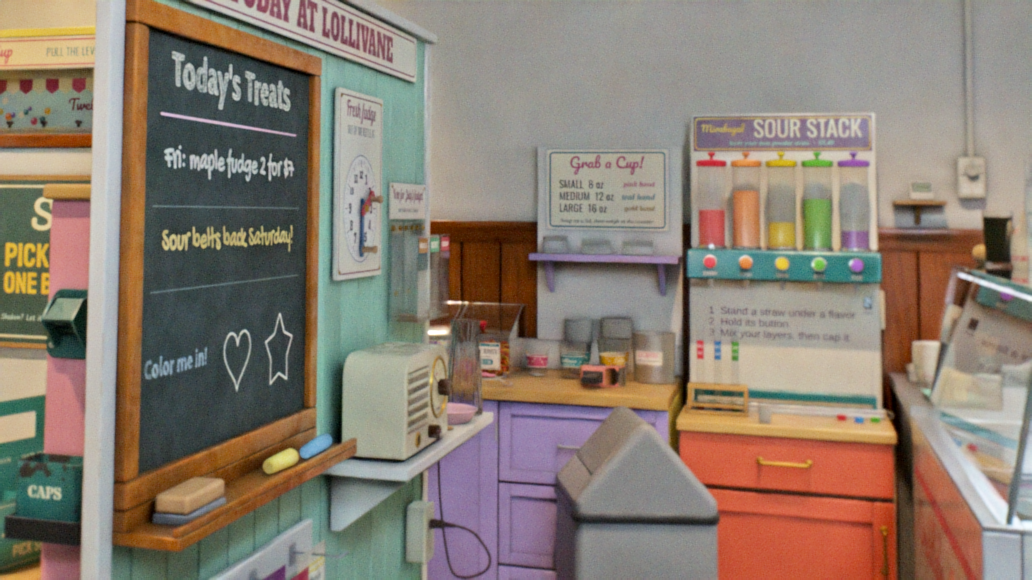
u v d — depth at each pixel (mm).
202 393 1789
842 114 4073
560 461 3840
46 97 5116
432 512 2805
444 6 4682
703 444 3713
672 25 4414
